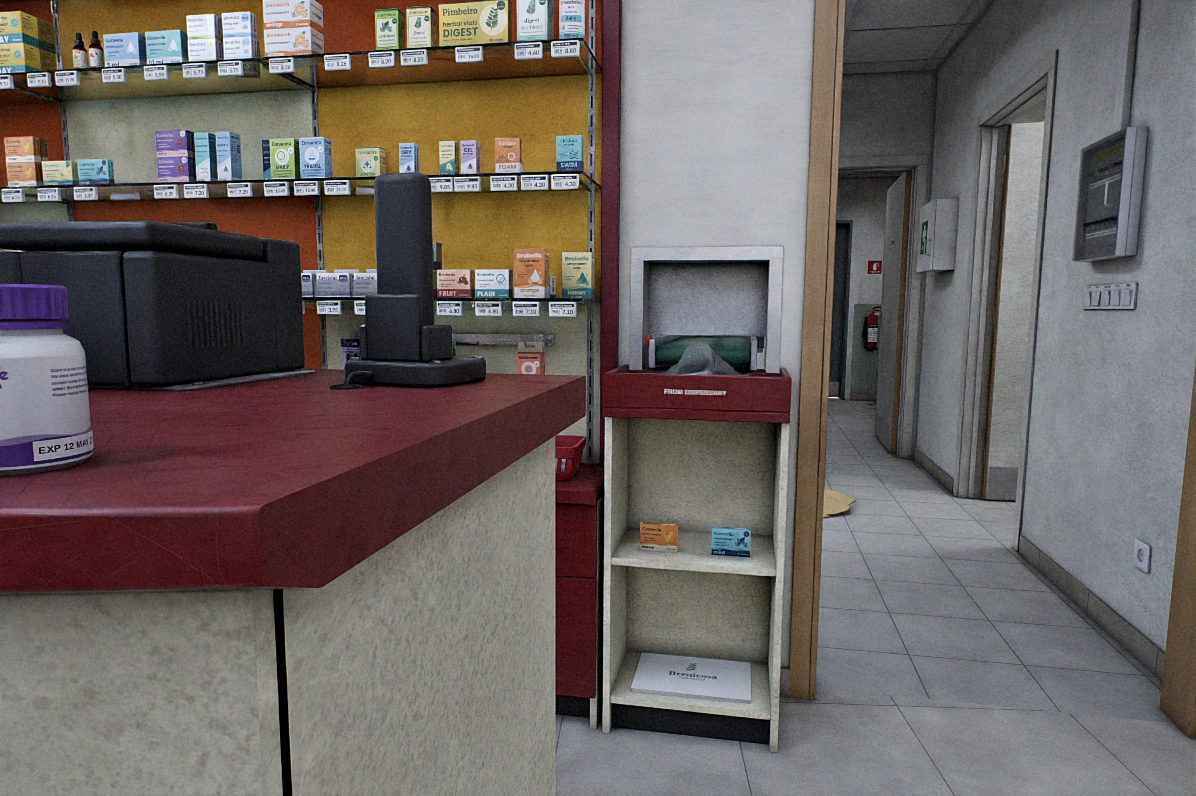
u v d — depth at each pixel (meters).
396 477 0.333
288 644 0.299
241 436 0.368
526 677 0.639
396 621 0.393
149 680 0.277
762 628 2.032
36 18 2.045
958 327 4.364
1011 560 3.190
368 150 1.998
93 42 1.975
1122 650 2.347
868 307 8.714
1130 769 1.735
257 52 2.018
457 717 0.483
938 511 3.964
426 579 0.429
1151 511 2.250
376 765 0.376
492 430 0.459
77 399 0.295
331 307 1.894
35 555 0.235
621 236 1.994
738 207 1.928
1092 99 2.725
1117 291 2.461
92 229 0.548
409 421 0.420
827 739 1.847
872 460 5.305
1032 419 3.200
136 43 1.947
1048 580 2.956
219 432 0.379
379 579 0.373
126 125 2.239
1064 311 2.910
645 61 1.929
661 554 1.842
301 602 0.307
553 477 0.710
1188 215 2.106
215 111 2.179
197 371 0.591
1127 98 2.446
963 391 4.198
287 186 1.881
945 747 1.817
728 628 2.050
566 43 1.707
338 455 0.322
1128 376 2.409
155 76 1.911
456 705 0.481
